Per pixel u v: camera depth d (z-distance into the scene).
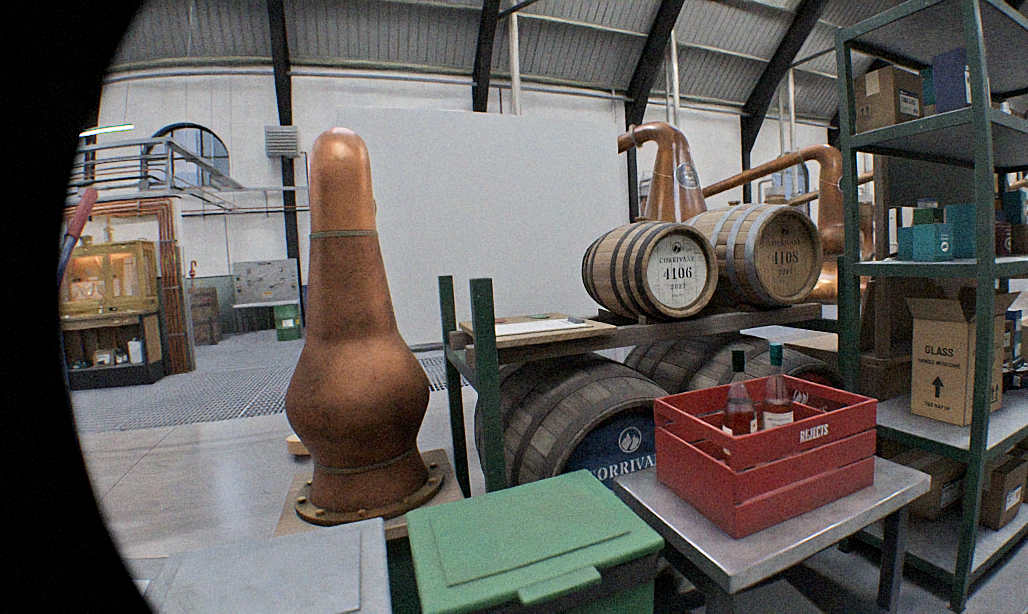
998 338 1.424
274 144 8.435
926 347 1.448
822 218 9.572
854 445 0.993
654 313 1.570
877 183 1.733
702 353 1.803
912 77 1.420
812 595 1.201
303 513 1.136
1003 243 1.610
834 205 9.371
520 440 1.344
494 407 1.203
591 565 0.701
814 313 1.928
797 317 1.885
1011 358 1.746
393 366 1.212
